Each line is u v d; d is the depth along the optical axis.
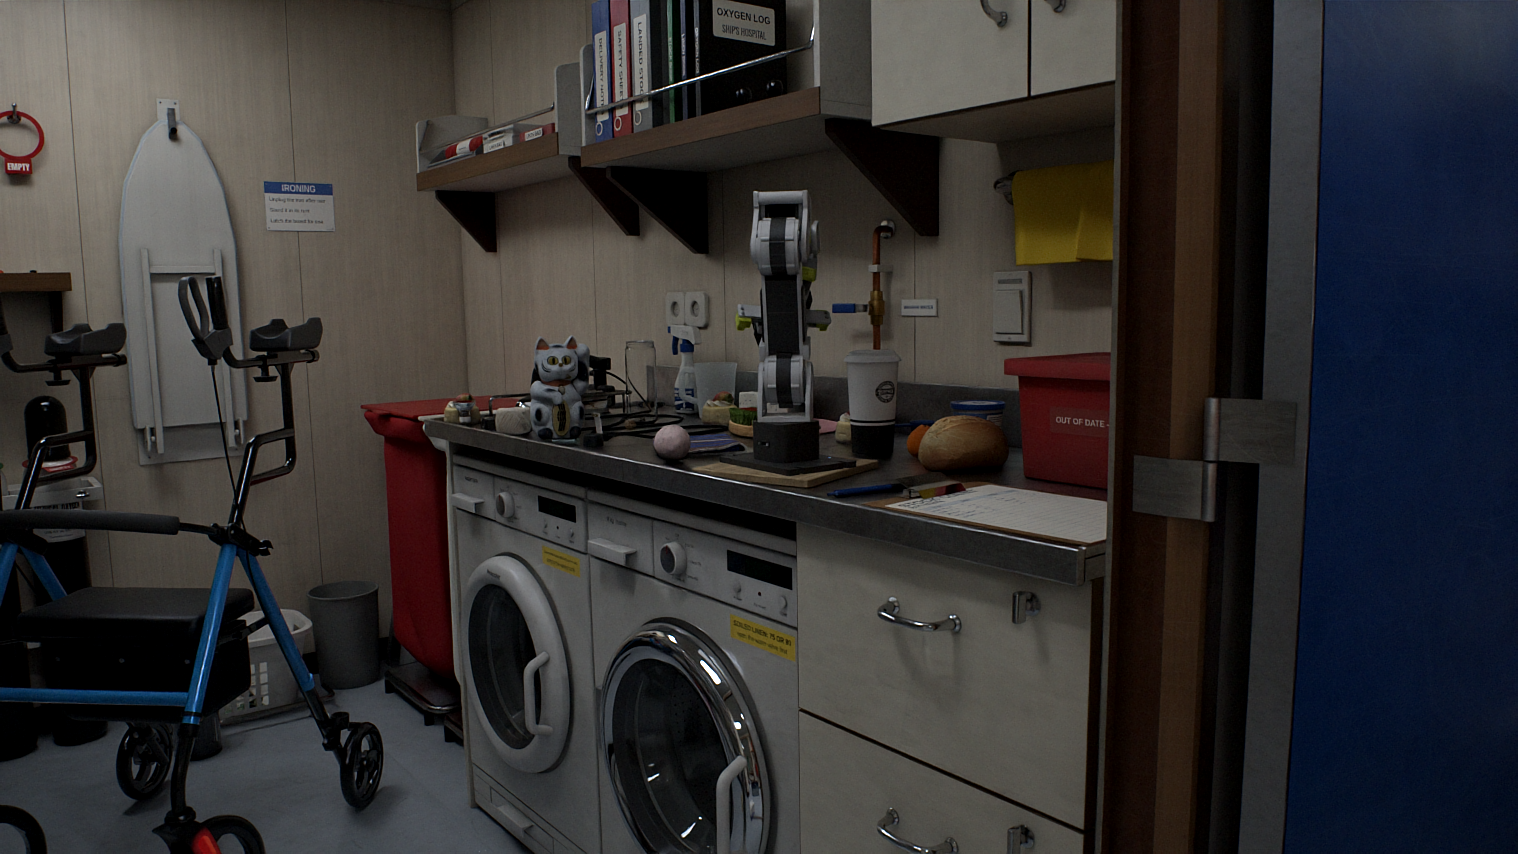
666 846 1.749
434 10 3.477
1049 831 1.122
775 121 1.795
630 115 2.172
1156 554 0.888
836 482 1.506
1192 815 0.907
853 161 1.814
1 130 2.772
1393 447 0.865
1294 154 0.781
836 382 2.159
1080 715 1.078
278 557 3.329
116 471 3.023
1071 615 1.076
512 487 2.141
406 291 3.509
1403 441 0.873
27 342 2.857
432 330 3.577
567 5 2.911
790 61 2.212
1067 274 1.731
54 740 2.893
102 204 2.939
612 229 2.831
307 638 3.407
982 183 1.850
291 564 3.356
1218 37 0.822
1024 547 1.081
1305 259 0.781
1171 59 0.834
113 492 3.023
